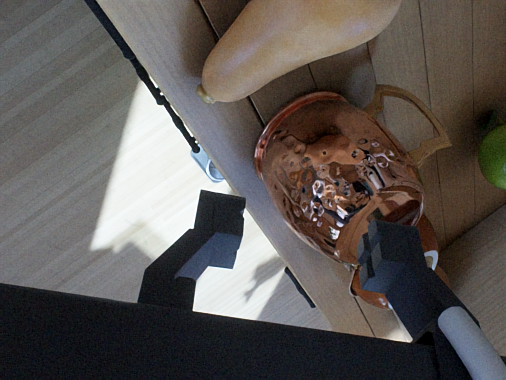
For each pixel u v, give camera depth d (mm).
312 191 290
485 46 390
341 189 281
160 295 123
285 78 315
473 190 542
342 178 282
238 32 250
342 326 612
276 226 413
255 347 110
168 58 268
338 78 337
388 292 158
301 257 463
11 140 1229
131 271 1749
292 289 2375
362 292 415
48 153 1300
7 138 1221
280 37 238
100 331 105
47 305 107
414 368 115
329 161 287
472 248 592
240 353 109
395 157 289
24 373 97
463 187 527
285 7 230
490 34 384
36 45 1114
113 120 1328
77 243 1547
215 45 264
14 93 1159
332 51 247
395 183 279
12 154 1254
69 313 107
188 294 124
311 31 233
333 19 226
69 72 1188
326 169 287
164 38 259
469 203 558
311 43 238
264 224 403
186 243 136
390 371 113
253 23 243
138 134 1395
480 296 561
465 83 409
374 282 156
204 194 149
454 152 472
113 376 100
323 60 320
